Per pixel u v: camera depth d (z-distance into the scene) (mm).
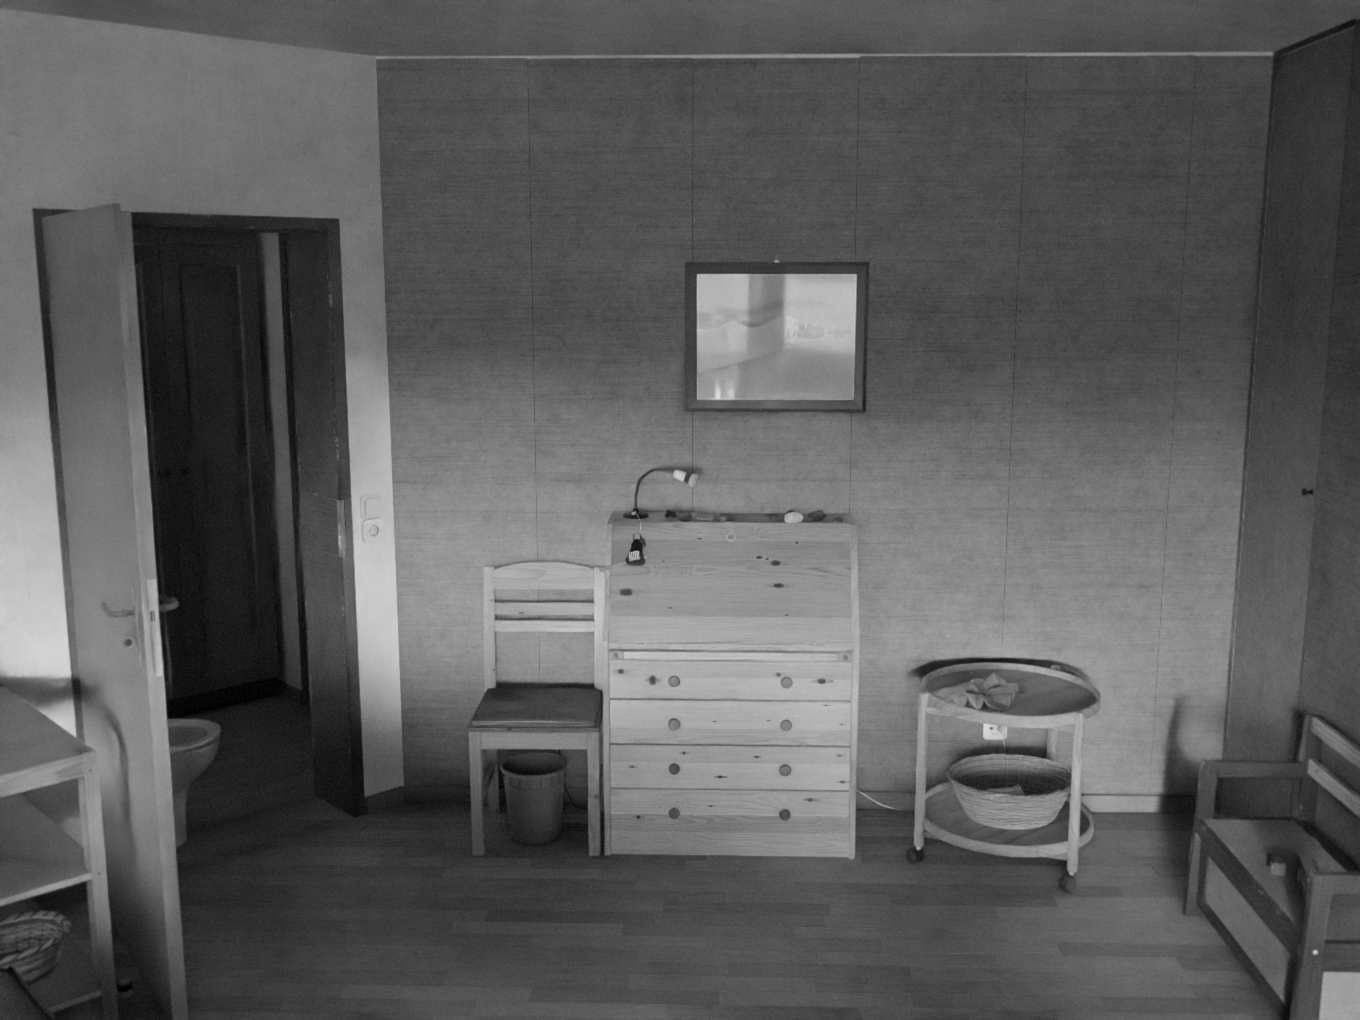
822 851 4209
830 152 4231
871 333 4326
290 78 4039
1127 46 4041
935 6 3446
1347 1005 3116
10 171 3537
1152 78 4161
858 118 4210
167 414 5293
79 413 3426
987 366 4332
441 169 4279
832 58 4181
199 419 5387
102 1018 3186
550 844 4303
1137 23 3676
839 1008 3337
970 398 4352
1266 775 3742
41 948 3155
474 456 4437
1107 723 4528
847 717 4117
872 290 4302
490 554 4494
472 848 4217
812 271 4280
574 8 3472
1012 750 4555
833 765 4146
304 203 4121
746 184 4256
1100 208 4235
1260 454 4223
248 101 3959
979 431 4370
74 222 3242
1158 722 4522
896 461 4396
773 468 4413
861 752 4574
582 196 4279
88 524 3474
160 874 3173
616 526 4218
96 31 3641
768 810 4178
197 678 5518
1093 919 3801
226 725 5446
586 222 4293
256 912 3842
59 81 3592
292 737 5304
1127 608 4457
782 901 3910
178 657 5450
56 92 3591
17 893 3009
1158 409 4339
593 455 4424
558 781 4287
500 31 3797
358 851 4250
